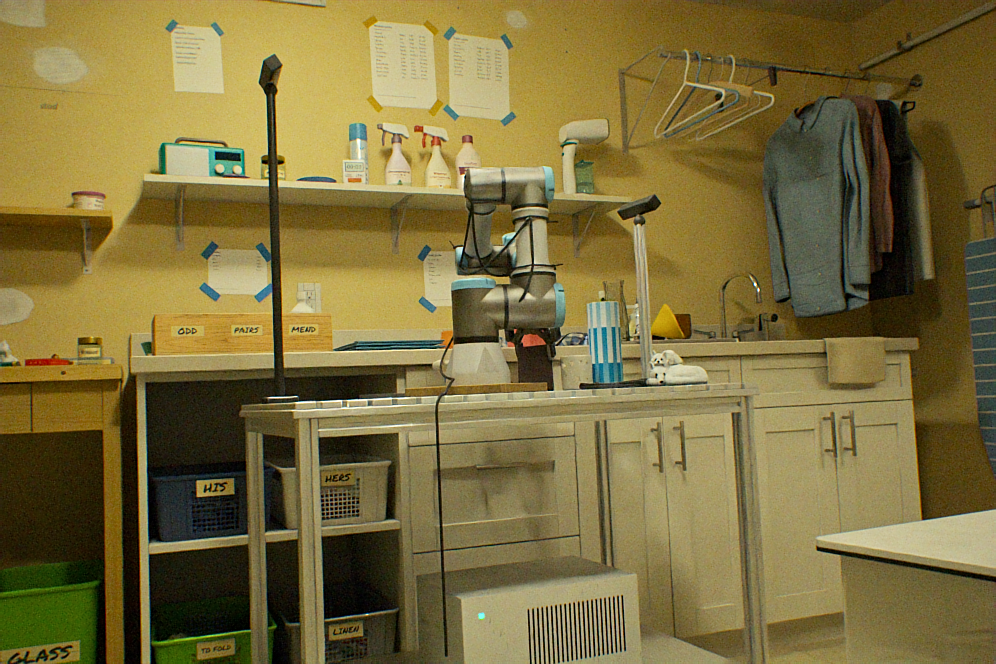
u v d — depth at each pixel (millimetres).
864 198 2902
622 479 2443
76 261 2527
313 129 2806
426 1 2980
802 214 3173
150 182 2422
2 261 2459
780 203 3264
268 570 2652
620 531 2429
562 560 2015
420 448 2231
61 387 2065
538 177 1767
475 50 3031
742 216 3392
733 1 3397
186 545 2045
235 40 2738
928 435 3340
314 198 2697
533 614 1733
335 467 2200
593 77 3196
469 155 2877
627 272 3188
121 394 2336
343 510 2213
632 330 3059
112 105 2594
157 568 2540
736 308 3350
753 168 3427
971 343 3162
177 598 2554
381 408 1454
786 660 2558
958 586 838
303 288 2754
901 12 3422
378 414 1453
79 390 2079
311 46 2824
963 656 835
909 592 885
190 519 2079
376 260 2850
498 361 1715
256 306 2701
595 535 2392
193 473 2463
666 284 3244
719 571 2536
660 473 2480
